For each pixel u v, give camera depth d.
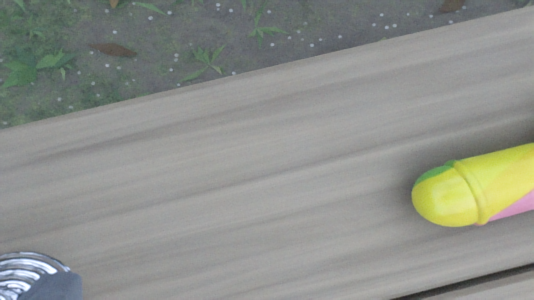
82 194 0.295
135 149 0.296
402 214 0.304
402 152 0.303
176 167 0.297
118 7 1.026
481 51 0.305
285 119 0.300
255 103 0.299
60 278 0.211
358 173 0.302
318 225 0.301
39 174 0.293
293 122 0.300
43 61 1.020
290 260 0.301
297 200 0.301
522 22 0.306
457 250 0.306
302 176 0.301
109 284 0.296
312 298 0.302
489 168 0.277
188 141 0.297
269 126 0.299
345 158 0.302
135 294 0.297
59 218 0.294
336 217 0.302
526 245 0.308
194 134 0.297
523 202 0.277
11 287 0.236
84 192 0.295
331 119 0.301
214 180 0.298
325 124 0.301
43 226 0.294
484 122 0.306
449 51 0.304
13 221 0.293
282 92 0.300
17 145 0.293
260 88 0.299
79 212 0.295
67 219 0.294
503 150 0.288
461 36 0.304
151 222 0.297
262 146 0.299
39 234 0.294
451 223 0.280
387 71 0.303
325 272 0.302
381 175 0.303
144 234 0.297
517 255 0.307
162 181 0.297
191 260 0.298
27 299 0.195
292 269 0.301
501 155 0.282
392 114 0.303
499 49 0.306
